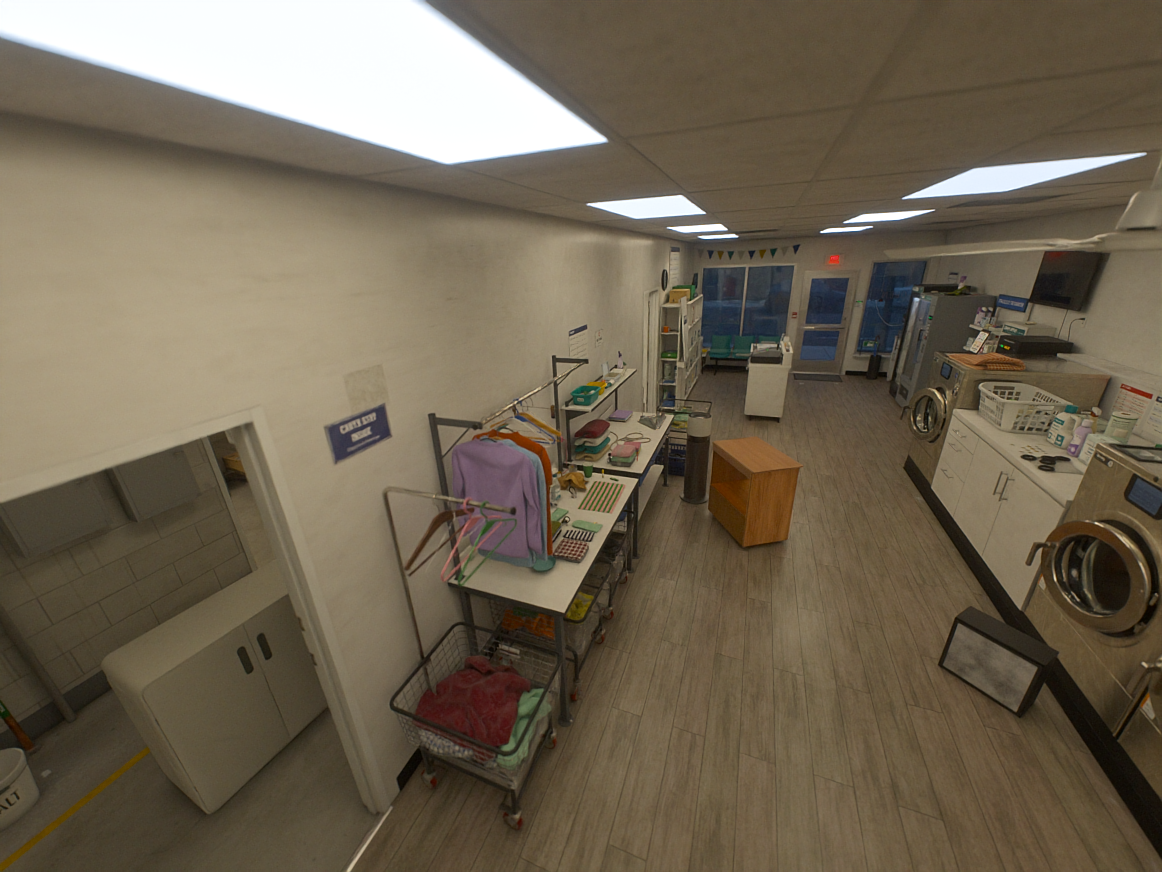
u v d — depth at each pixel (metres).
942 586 3.412
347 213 1.605
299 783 2.264
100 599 2.739
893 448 5.824
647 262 5.868
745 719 2.490
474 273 2.352
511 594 2.282
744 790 2.159
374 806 2.113
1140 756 2.007
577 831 2.029
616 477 3.475
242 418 1.334
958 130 1.279
